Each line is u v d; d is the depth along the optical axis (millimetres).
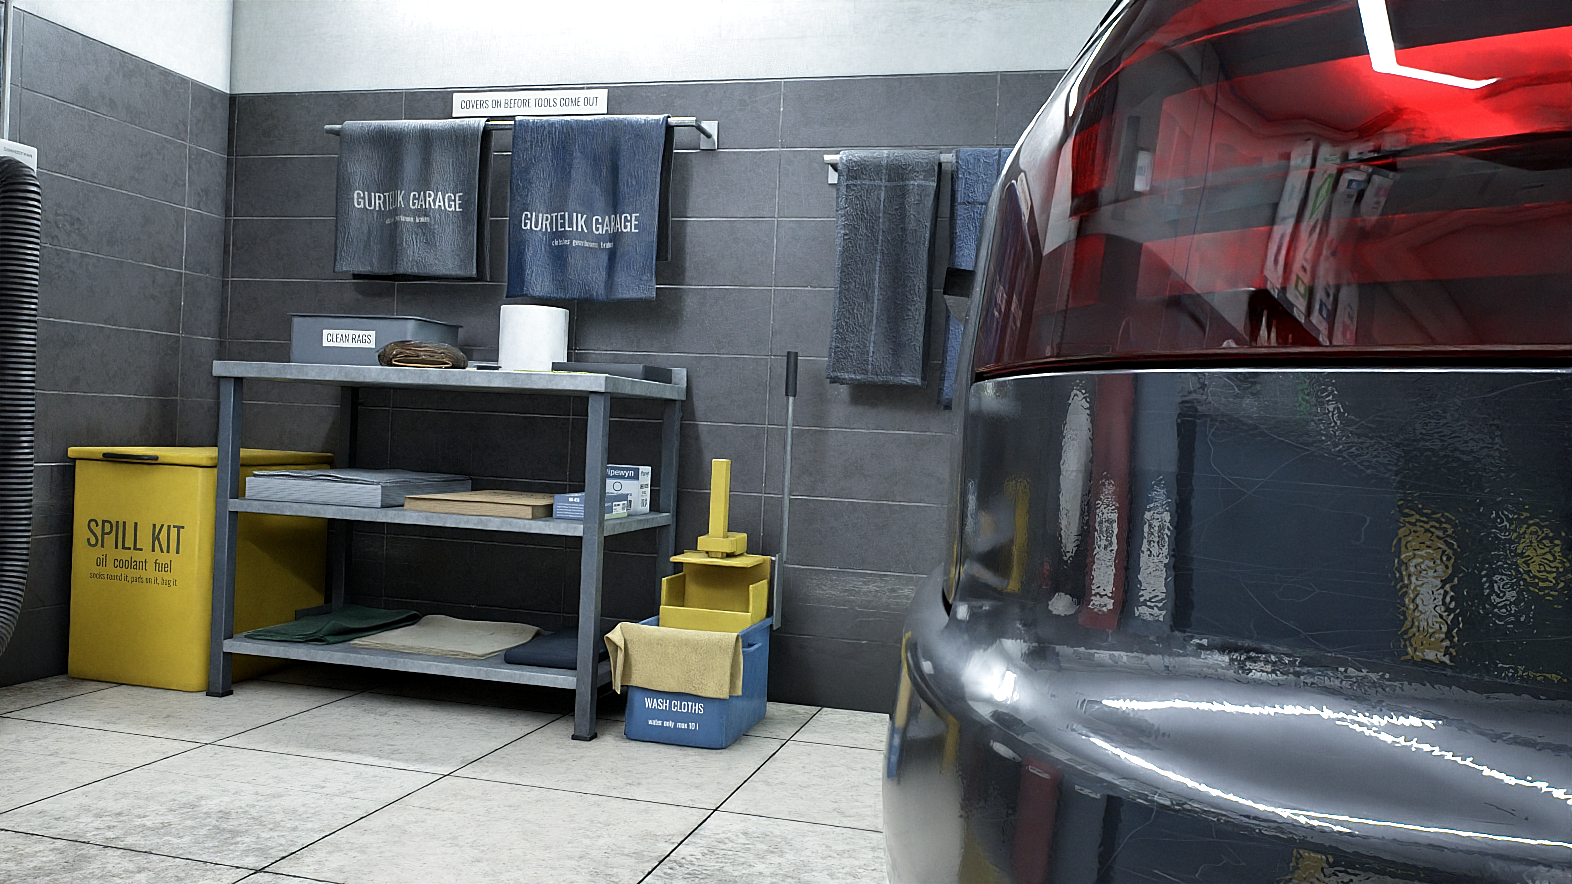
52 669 3317
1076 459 550
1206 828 454
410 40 3713
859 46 3359
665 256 3387
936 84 3298
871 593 3350
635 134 3327
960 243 3128
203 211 3785
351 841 2156
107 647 3273
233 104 3866
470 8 3661
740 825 2343
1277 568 465
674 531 3431
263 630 3238
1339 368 452
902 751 694
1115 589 524
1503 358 424
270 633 3213
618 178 3339
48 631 3298
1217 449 484
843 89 3363
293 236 3813
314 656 3101
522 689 3431
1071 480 553
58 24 3232
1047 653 552
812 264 3388
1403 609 434
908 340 3150
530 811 2367
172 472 3218
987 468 659
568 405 3577
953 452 789
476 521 2983
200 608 3207
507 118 3623
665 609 3125
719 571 3267
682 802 2469
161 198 3614
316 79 3798
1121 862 478
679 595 3250
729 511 3453
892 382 3172
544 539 3599
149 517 3237
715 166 3459
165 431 3676
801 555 3400
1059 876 501
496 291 3635
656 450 3508
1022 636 576
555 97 3579
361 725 2955
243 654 3365
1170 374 502
